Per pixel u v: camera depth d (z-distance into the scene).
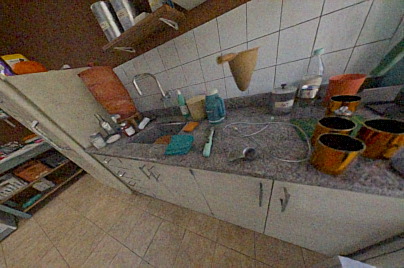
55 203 1.781
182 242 0.955
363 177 0.286
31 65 0.836
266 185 0.452
